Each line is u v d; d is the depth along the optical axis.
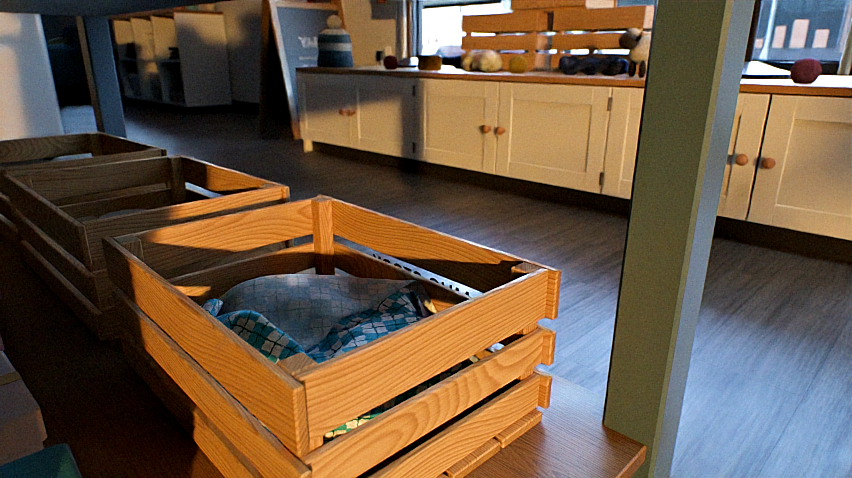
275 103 3.803
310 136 3.016
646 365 0.535
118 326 0.749
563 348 1.054
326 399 0.383
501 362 0.525
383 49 3.542
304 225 0.805
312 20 3.600
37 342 0.750
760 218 1.563
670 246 0.492
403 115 2.481
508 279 0.587
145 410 0.609
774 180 1.517
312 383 0.371
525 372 0.560
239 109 5.091
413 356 0.435
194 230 0.694
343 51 2.887
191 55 4.762
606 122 1.816
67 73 6.123
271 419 0.386
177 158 1.120
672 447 0.588
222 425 0.468
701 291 0.533
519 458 0.538
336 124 2.839
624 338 0.545
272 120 4.506
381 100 2.560
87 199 1.128
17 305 0.859
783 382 0.946
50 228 0.786
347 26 3.796
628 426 0.565
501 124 2.111
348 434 0.413
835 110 1.389
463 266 0.632
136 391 0.643
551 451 0.547
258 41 4.616
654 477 0.565
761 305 1.233
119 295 0.646
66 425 0.584
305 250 0.816
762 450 0.785
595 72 1.996
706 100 0.444
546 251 1.564
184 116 4.774
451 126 2.298
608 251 1.565
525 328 0.557
